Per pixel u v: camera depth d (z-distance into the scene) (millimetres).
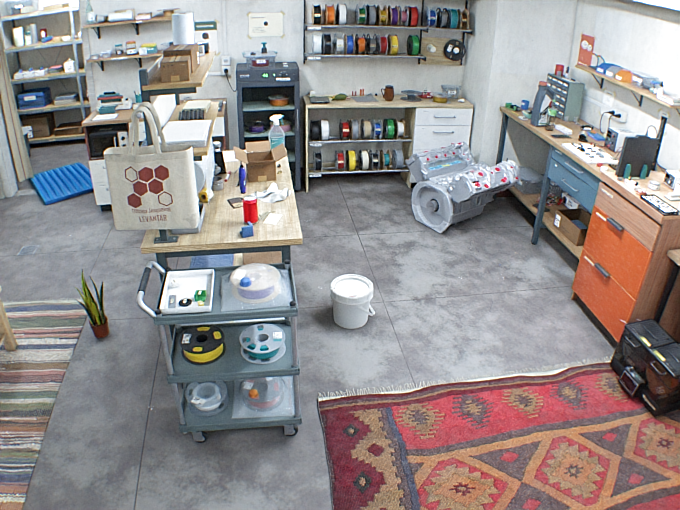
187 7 4230
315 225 4339
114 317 3185
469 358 2963
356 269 3766
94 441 2331
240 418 2341
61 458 2218
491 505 2109
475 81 4670
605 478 2199
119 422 2451
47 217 4379
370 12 4317
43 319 3115
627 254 2827
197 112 2467
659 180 2960
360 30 4585
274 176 2814
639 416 2530
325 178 5225
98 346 2937
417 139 4798
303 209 4596
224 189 2712
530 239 4238
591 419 2531
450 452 2372
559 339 3116
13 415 2403
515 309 3385
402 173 5273
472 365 2912
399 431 2481
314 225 4338
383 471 2272
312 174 4879
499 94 4446
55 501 2009
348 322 3152
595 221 3128
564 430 2473
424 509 2100
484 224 4447
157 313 1940
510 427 2503
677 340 3049
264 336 2302
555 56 4333
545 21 4157
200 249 2222
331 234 4211
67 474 2144
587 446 2376
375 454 2356
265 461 2310
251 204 2316
